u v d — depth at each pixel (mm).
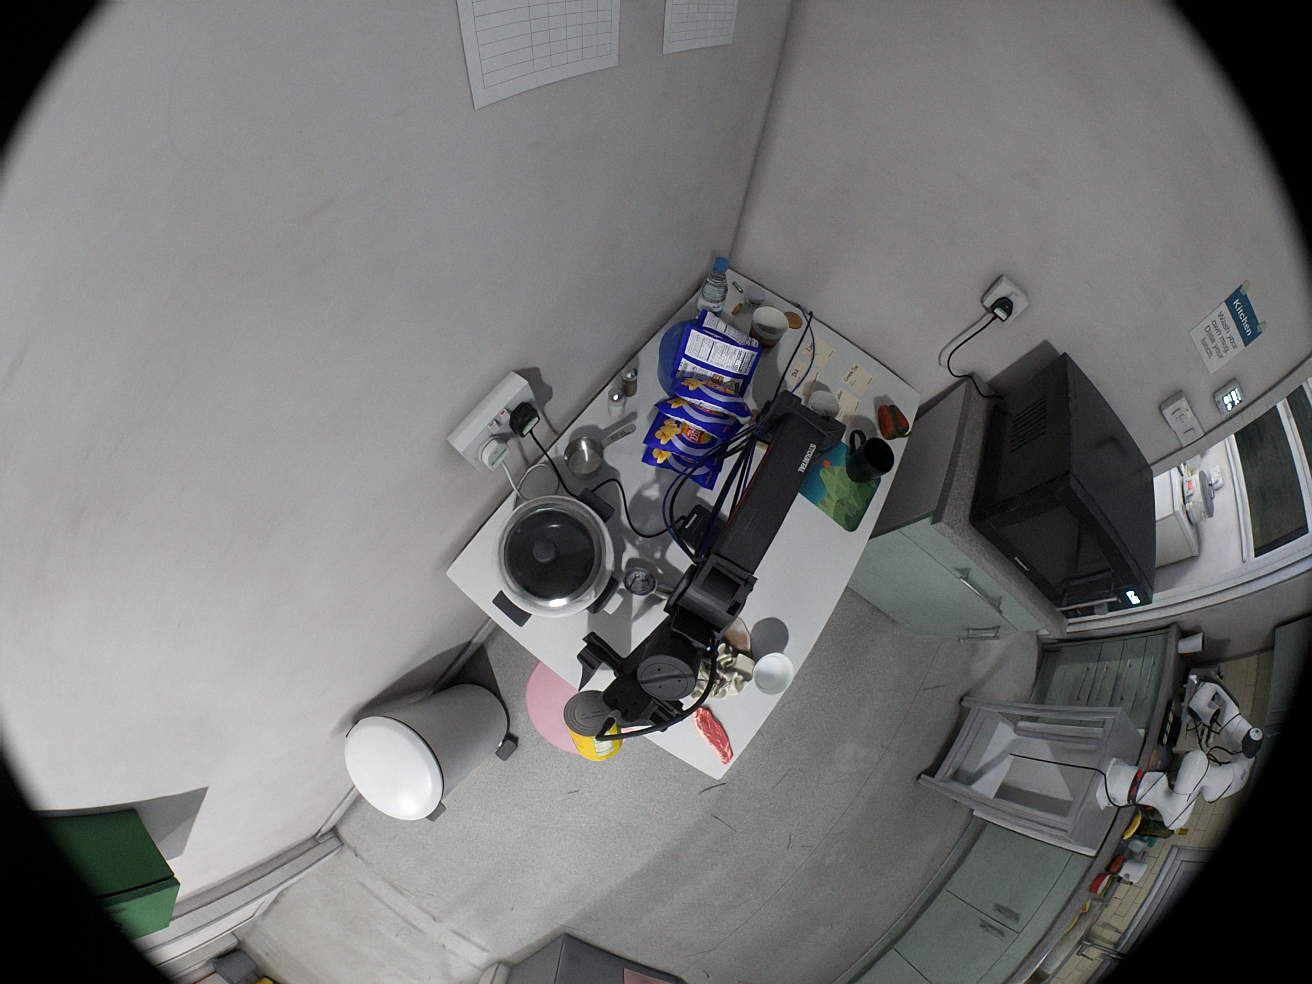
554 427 853
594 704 478
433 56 183
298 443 312
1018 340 676
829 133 648
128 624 143
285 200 176
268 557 328
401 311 348
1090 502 388
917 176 592
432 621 861
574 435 861
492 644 1335
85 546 96
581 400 890
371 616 599
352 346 318
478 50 206
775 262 1064
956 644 1330
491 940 752
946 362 898
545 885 930
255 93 99
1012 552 598
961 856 797
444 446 551
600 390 950
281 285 215
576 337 698
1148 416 431
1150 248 245
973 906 467
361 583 528
